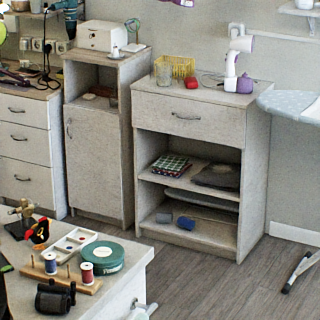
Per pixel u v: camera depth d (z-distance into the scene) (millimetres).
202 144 4064
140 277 2234
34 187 4163
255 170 3738
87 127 3952
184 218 3964
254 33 3674
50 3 4199
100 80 4215
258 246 3973
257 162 3742
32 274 2064
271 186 3973
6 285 2039
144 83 3707
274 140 3862
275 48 3665
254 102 3527
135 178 3914
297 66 3646
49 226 2340
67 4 3953
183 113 3604
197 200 4042
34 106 3939
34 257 2174
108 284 2050
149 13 3925
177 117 3629
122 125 3876
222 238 3884
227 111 3487
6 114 4057
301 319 3378
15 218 2386
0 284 1798
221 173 3830
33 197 4197
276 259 3853
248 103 3451
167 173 3881
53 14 4075
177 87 3652
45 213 4267
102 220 4217
